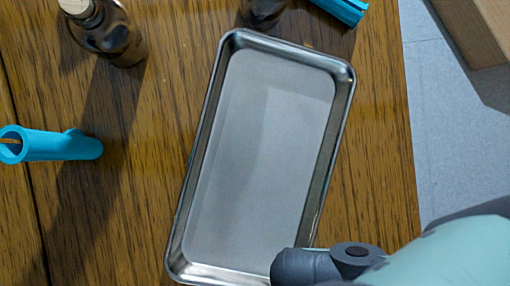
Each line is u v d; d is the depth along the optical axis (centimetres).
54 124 26.7
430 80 111.2
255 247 29.7
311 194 29.7
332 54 29.7
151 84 27.6
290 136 29.5
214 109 28.0
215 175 28.8
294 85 29.3
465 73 112.9
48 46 26.3
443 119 112.8
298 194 30.0
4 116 26.2
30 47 26.1
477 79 113.7
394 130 31.1
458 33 107.4
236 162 29.0
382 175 31.2
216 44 28.2
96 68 26.9
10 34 25.9
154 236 28.5
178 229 27.4
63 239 27.4
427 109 111.7
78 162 27.2
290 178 29.8
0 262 26.9
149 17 27.3
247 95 28.8
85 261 27.8
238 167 29.0
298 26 29.1
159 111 27.9
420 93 111.0
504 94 115.4
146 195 28.1
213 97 27.2
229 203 29.1
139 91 27.5
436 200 114.4
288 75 29.2
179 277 27.2
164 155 28.1
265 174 29.4
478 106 114.4
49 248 27.3
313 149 29.9
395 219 31.7
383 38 30.3
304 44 29.3
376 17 30.1
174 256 27.8
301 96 29.5
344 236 31.0
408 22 108.7
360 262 7.7
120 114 27.4
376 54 30.3
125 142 27.6
